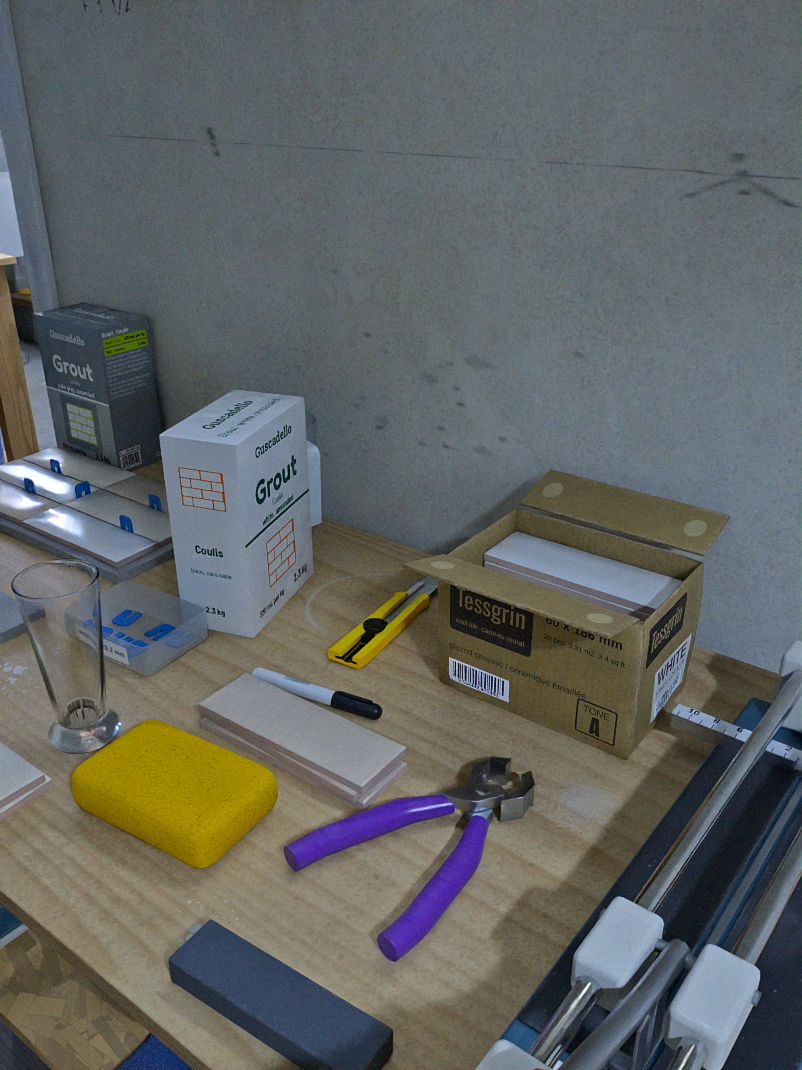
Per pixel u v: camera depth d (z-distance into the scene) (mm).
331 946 649
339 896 688
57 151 1359
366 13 972
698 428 912
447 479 1130
